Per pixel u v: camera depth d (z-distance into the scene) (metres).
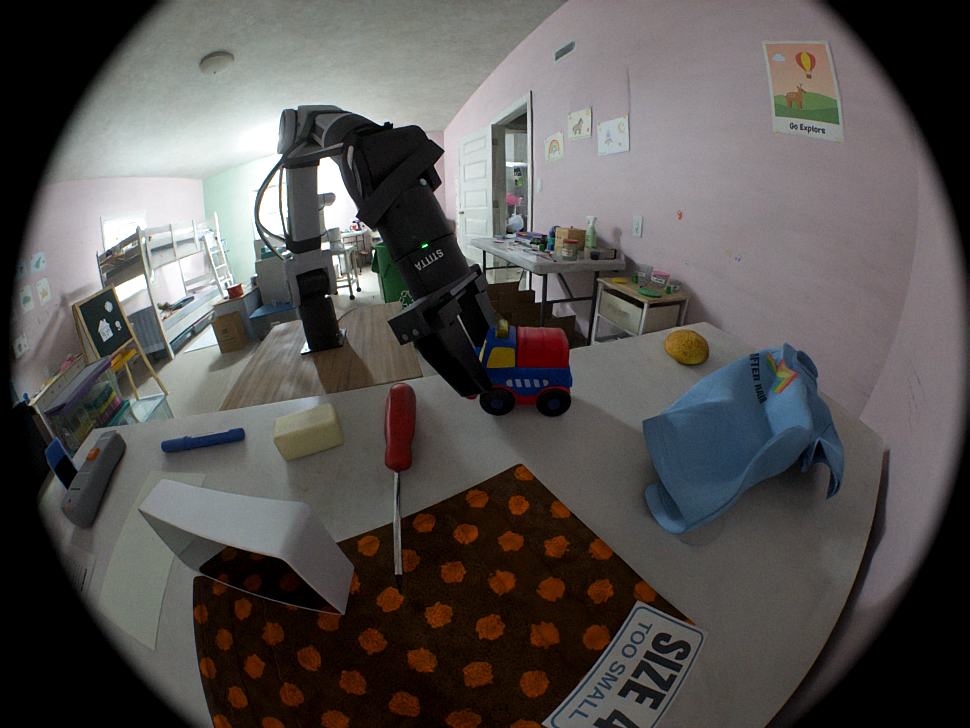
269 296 2.549
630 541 0.155
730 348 0.395
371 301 3.285
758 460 0.154
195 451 0.196
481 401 0.272
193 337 2.586
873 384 0.349
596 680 0.074
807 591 0.067
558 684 0.076
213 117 1.591
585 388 0.317
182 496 0.091
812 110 0.304
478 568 0.144
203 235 2.615
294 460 0.215
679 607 0.104
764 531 0.128
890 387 0.203
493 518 0.177
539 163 2.113
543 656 0.092
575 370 0.352
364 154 0.180
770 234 0.683
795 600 0.068
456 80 2.621
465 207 3.734
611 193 1.470
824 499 0.123
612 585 0.126
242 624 0.076
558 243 1.786
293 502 0.107
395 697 0.067
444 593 0.128
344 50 1.482
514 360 0.253
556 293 2.325
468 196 3.575
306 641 0.084
